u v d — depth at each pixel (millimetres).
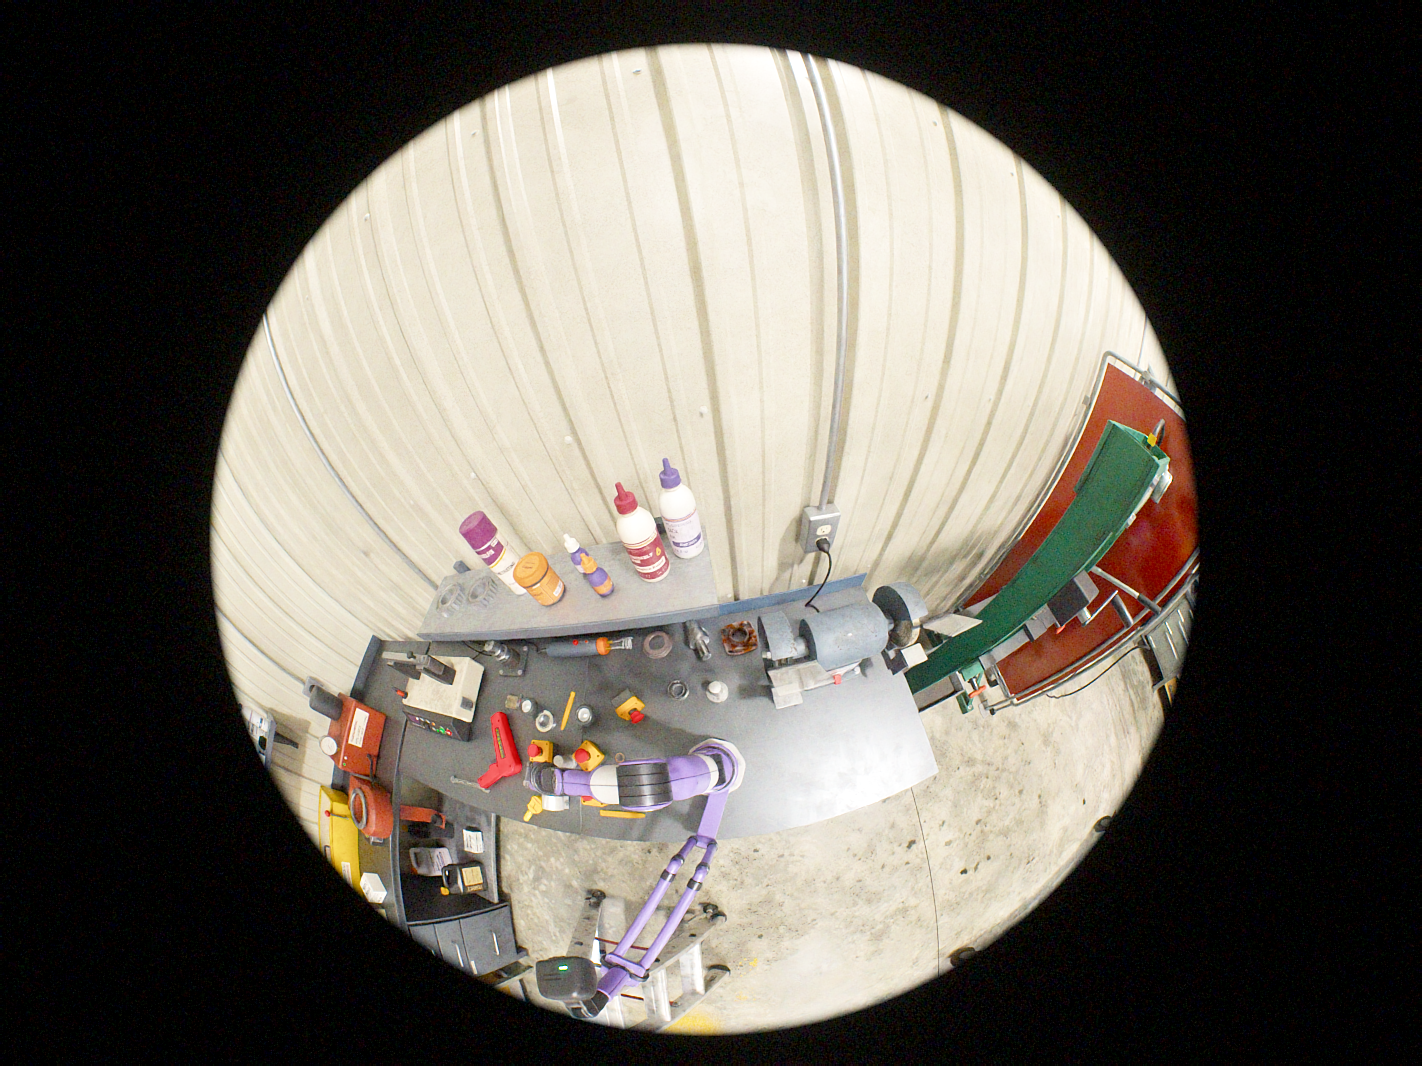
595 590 481
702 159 156
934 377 409
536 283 249
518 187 134
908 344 365
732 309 333
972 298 270
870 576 904
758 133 118
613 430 457
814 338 367
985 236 158
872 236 231
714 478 558
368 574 604
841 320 315
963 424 488
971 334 326
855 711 594
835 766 508
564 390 374
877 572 877
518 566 457
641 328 341
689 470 534
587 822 462
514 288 253
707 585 483
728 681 721
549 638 885
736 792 508
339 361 179
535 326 300
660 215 220
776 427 488
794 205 210
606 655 821
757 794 497
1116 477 130
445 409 339
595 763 547
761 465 547
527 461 469
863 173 142
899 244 230
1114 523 145
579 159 129
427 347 263
